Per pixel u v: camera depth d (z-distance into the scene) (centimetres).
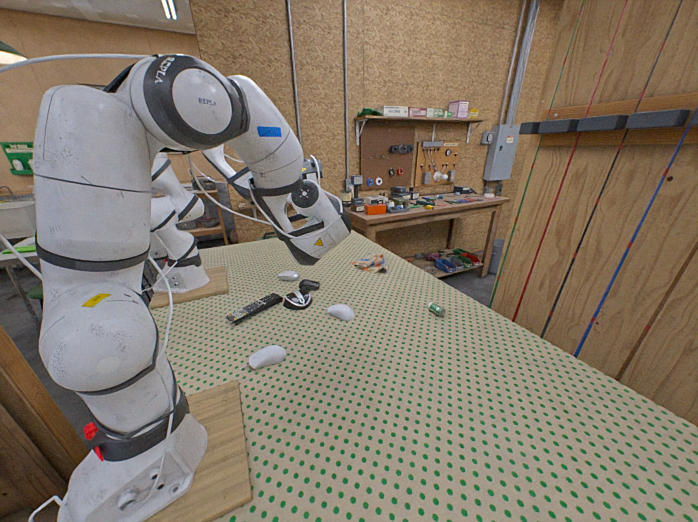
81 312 30.9
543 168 103.2
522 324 123.8
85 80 323.3
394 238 299.0
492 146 306.0
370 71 221.4
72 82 319.4
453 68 253.2
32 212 310.1
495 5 248.2
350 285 118.5
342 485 48.8
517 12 260.9
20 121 313.3
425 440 55.8
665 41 67.1
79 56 32.2
